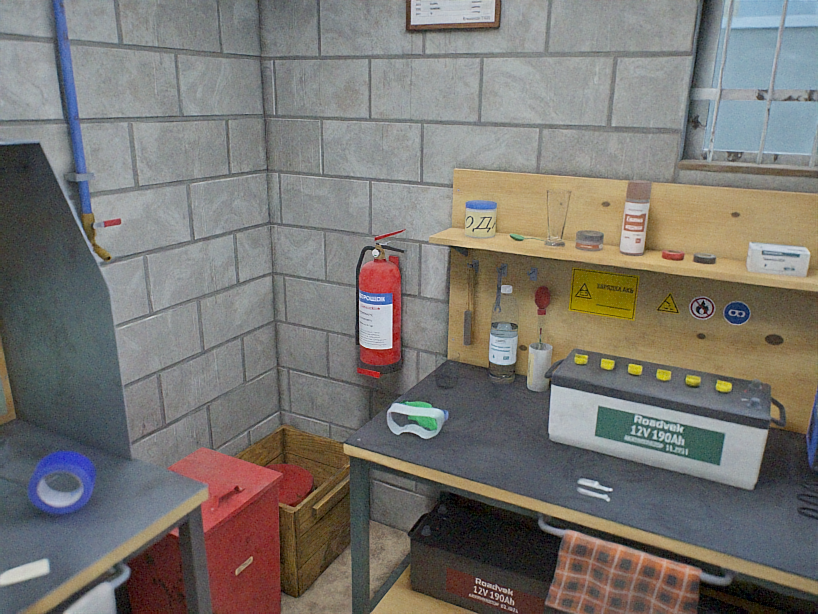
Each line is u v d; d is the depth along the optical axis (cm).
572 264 200.3
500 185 204.1
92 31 176.0
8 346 163.3
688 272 169.2
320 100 228.9
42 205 142.1
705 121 184.4
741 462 154.4
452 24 198.6
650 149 183.7
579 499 151.1
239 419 255.5
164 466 224.0
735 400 157.7
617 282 195.4
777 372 181.6
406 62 210.4
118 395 147.7
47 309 151.5
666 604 139.1
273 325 265.2
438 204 218.5
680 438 159.5
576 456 169.2
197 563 148.4
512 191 202.9
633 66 180.0
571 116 191.3
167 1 195.7
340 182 234.0
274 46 231.6
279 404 277.7
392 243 230.8
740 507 149.1
